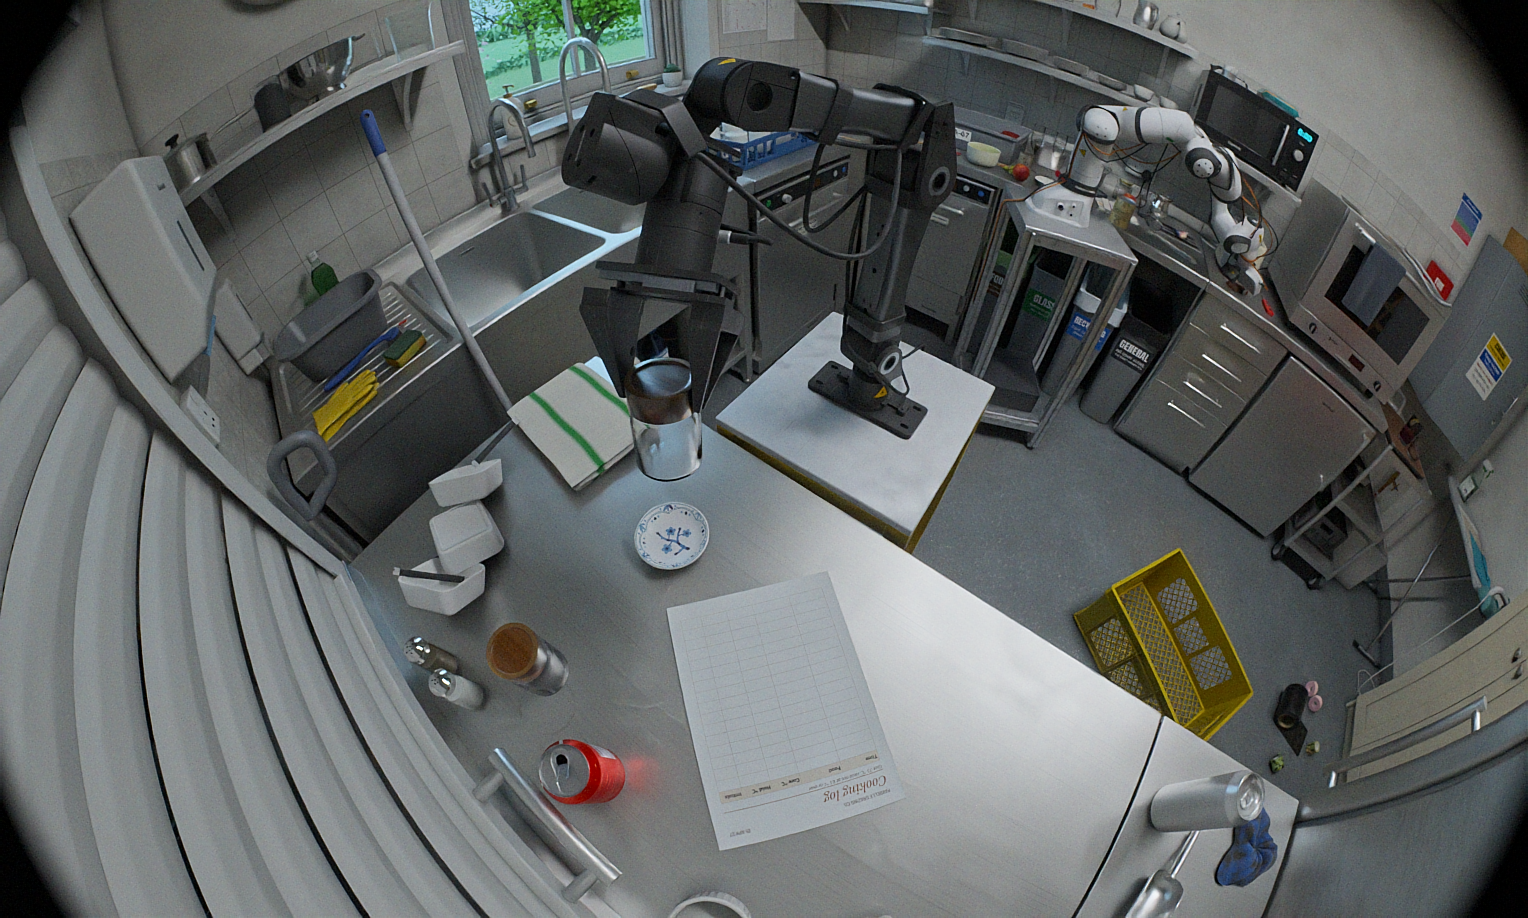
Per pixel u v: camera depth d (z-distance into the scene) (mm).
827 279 2142
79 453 107
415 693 464
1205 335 1341
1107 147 978
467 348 941
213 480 332
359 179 918
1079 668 523
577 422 749
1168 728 455
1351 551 1245
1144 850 363
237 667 213
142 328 277
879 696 521
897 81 2000
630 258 1201
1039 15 1327
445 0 814
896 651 554
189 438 272
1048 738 474
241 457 534
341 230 956
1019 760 462
